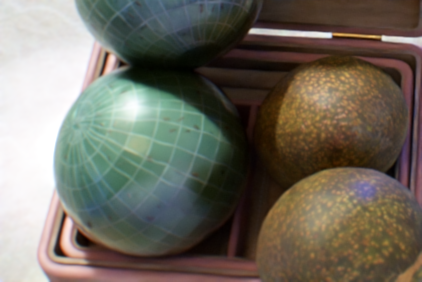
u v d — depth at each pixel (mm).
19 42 739
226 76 616
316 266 458
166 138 500
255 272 535
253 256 571
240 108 604
